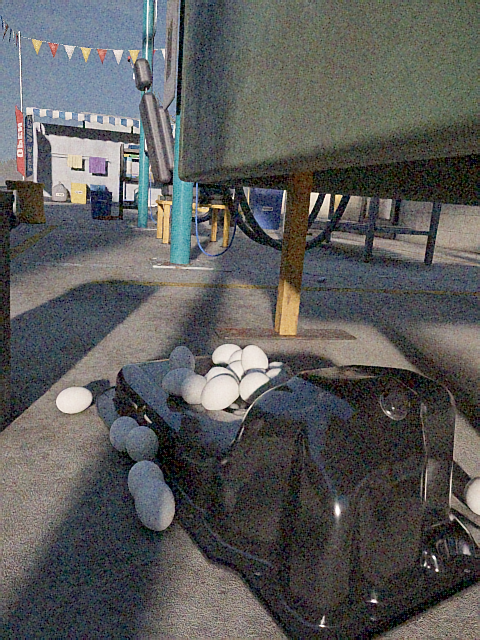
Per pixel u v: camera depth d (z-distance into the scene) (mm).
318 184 1472
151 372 857
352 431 467
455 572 517
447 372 1189
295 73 543
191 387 699
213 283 2212
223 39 881
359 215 8138
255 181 1424
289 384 543
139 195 5396
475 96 278
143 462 603
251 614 446
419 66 328
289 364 1157
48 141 13812
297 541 453
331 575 432
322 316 1703
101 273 2249
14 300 1590
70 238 3754
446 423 532
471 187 1600
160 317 1513
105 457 690
